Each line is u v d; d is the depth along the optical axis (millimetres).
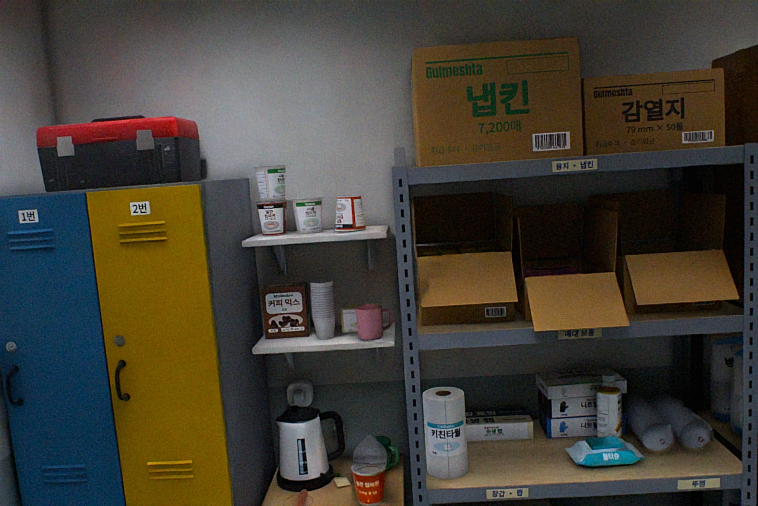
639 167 1601
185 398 1696
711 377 2044
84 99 2106
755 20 1973
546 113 1662
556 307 1656
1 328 1696
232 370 1787
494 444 1984
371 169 2090
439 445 1775
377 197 2101
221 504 1730
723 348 2004
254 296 2091
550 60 1644
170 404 1700
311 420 2002
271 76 2067
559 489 1719
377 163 2087
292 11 2038
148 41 2071
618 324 1613
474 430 2010
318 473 2006
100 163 1775
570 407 1979
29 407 1721
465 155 1684
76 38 2081
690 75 1658
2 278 1678
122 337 1681
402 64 2043
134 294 1666
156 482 1731
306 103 2073
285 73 2064
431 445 1792
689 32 1987
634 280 1671
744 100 1767
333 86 2062
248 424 1917
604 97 1679
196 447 1712
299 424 1987
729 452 1812
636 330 1654
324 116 2075
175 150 1761
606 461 1770
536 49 1642
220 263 1739
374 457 1914
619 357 2130
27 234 1659
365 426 2204
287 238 1889
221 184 1795
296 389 2159
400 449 2208
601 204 1858
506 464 1846
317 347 1927
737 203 1856
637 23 1992
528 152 1676
